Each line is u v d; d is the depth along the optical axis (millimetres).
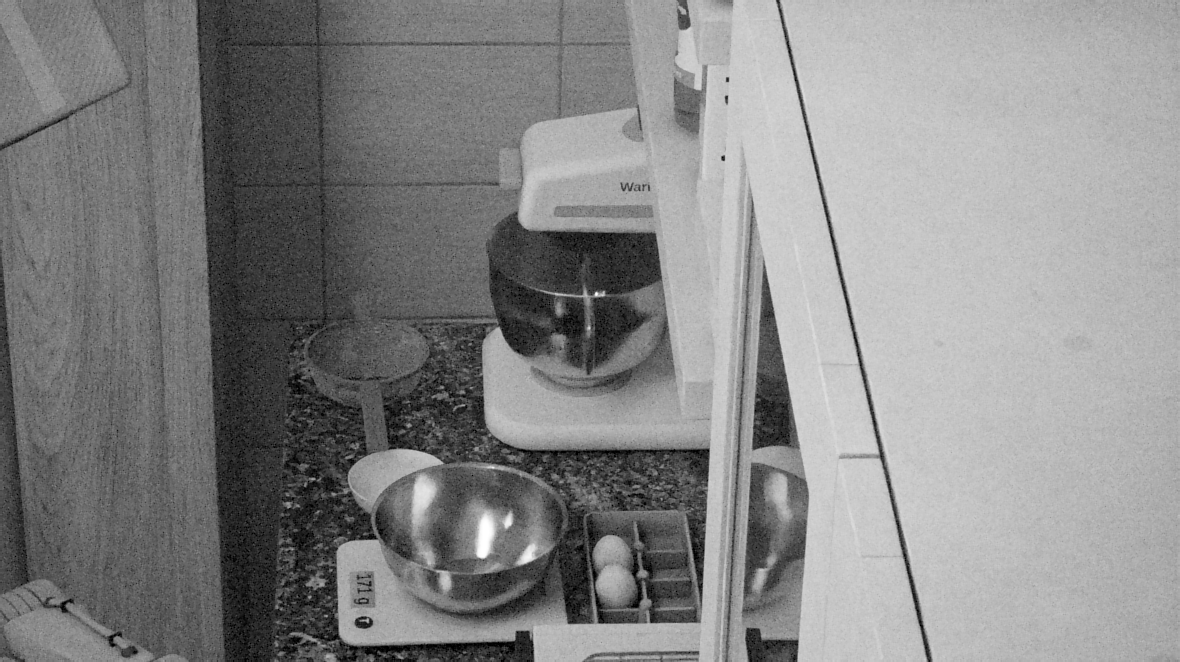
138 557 3810
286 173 4089
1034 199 1519
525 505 3200
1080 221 1502
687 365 2588
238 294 4178
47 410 3697
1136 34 1673
